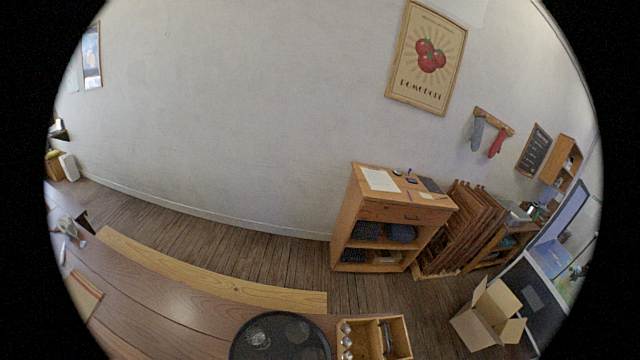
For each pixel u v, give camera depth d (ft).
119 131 3.578
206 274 2.671
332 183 4.701
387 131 3.921
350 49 2.981
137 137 3.775
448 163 4.339
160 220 4.724
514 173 4.481
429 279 4.914
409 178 4.052
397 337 1.485
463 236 3.747
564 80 2.218
